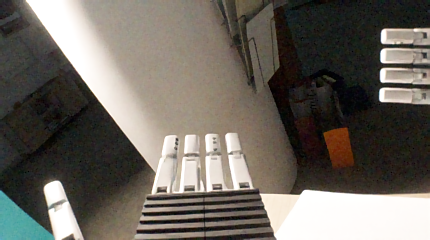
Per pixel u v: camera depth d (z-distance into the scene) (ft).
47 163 12.966
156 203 0.498
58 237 0.471
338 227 1.006
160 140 3.917
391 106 5.738
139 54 3.168
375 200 0.983
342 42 9.403
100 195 8.164
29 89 16.798
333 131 4.617
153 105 3.547
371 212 0.951
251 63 3.791
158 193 0.548
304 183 5.165
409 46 7.285
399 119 5.325
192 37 3.272
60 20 3.063
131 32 3.030
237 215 0.461
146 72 3.289
